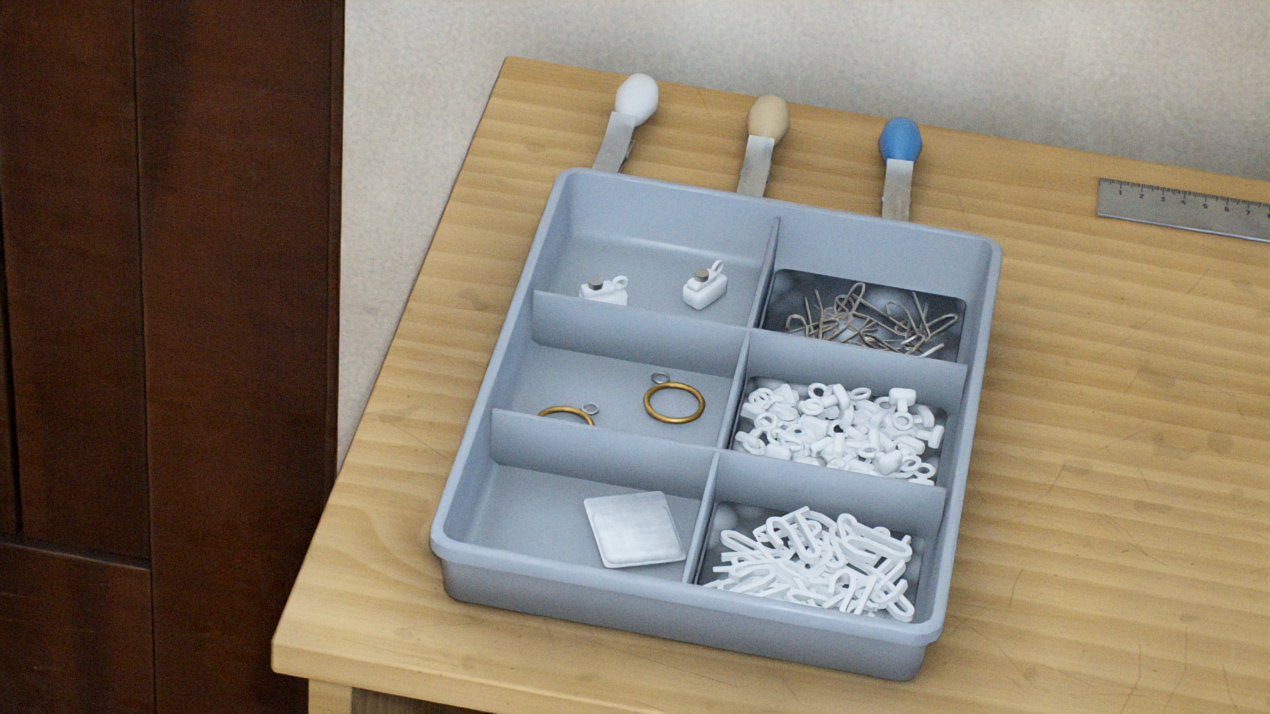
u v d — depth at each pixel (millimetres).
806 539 1260
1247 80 1504
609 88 1519
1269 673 1238
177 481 2031
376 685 1215
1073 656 1237
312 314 1924
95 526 2081
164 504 2046
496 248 1414
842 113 1517
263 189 1871
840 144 1497
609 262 1407
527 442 1286
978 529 1291
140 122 1858
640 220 1412
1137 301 1418
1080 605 1260
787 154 1487
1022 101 1534
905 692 1215
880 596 1240
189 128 1854
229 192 1878
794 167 1479
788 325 1367
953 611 1252
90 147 1886
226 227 1894
